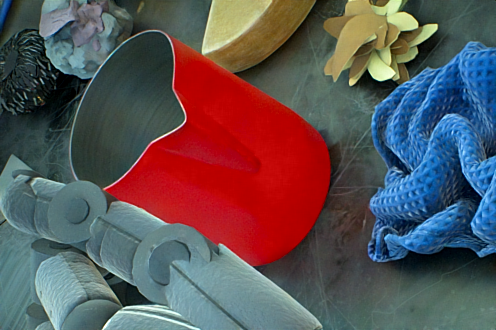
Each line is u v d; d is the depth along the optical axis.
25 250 0.670
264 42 0.470
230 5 0.476
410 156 0.362
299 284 0.411
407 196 0.341
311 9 0.472
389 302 0.369
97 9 0.562
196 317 0.198
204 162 0.361
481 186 0.317
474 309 0.339
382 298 0.373
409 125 0.369
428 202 0.335
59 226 0.221
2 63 0.657
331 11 0.459
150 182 0.356
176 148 0.349
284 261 0.423
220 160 0.362
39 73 0.638
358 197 0.402
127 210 0.220
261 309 0.197
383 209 0.357
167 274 0.207
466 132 0.331
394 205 0.349
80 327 0.203
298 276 0.413
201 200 0.371
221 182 0.370
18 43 0.644
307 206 0.404
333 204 0.412
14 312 0.689
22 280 0.683
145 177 0.353
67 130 0.622
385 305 0.370
